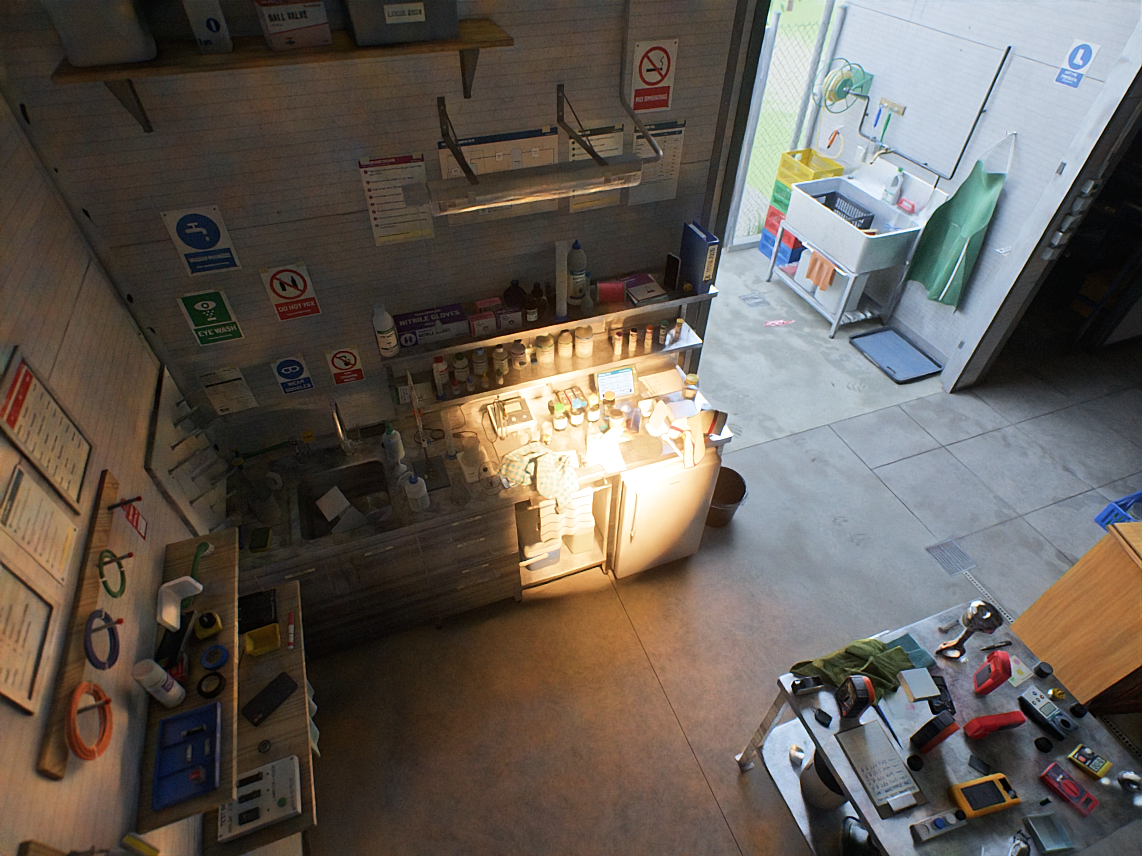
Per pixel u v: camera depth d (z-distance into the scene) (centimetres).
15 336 137.0
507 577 292.0
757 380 445.3
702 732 272.9
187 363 223.7
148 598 166.9
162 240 194.4
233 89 174.4
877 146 457.1
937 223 425.0
